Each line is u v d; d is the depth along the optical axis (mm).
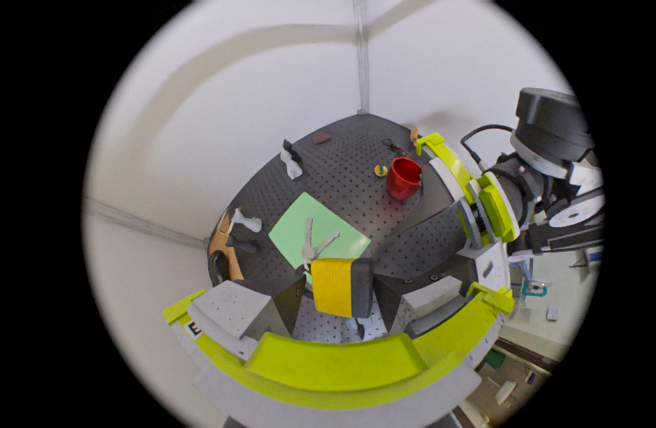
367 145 379
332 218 276
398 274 220
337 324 188
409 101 282
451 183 53
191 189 156
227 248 288
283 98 234
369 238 260
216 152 190
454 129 219
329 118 462
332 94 335
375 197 295
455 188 51
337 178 331
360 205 291
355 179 322
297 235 271
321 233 266
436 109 217
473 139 167
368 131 423
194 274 153
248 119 209
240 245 219
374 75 247
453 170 59
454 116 174
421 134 395
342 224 268
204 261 256
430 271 69
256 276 247
